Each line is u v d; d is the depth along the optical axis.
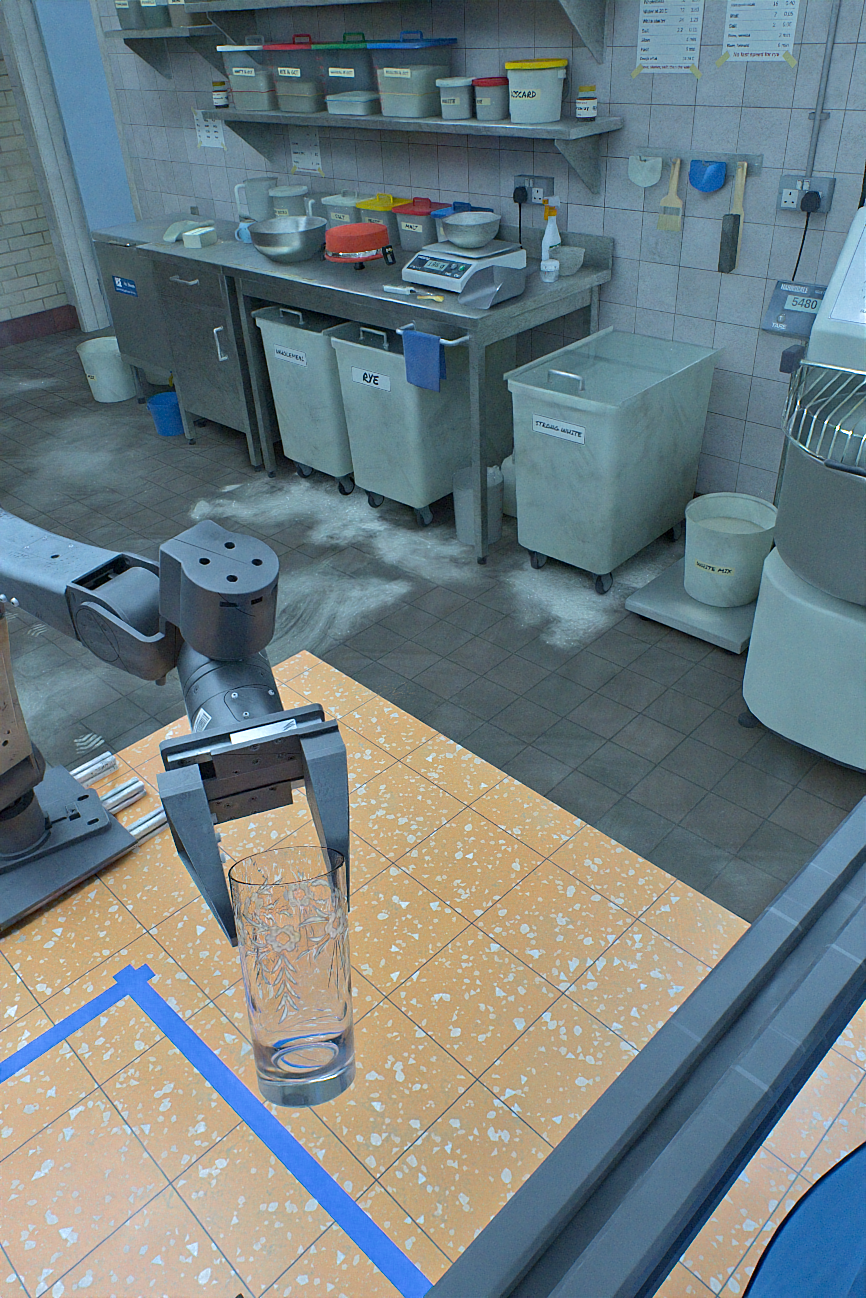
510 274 2.977
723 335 3.065
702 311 3.078
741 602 2.906
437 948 0.958
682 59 2.767
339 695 1.314
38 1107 0.841
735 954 0.261
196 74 4.259
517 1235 0.205
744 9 2.594
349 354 3.336
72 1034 0.899
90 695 2.837
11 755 0.956
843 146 2.577
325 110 3.613
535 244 3.362
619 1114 0.226
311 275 3.353
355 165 3.841
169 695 2.816
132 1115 0.830
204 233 3.820
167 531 3.700
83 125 5.542
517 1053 0.859
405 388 3.223
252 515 3.776
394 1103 0.827
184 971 0.951
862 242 2.009
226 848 1.087
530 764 2.484
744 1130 0.223
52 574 0.678
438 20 3.274
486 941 0.962
